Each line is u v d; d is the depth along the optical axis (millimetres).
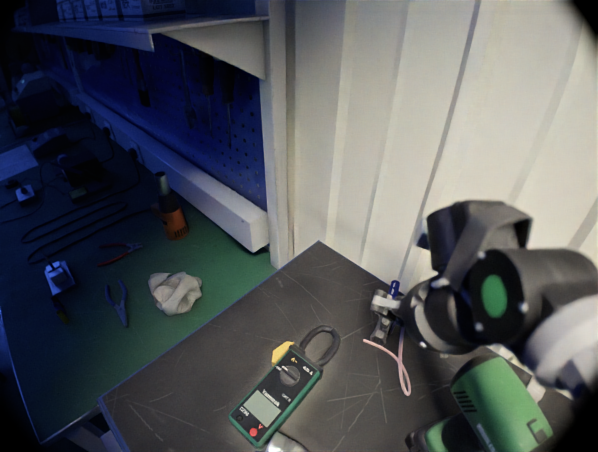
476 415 269
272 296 622
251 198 856
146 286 863
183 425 429
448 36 389
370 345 537
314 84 594
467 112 404
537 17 304
